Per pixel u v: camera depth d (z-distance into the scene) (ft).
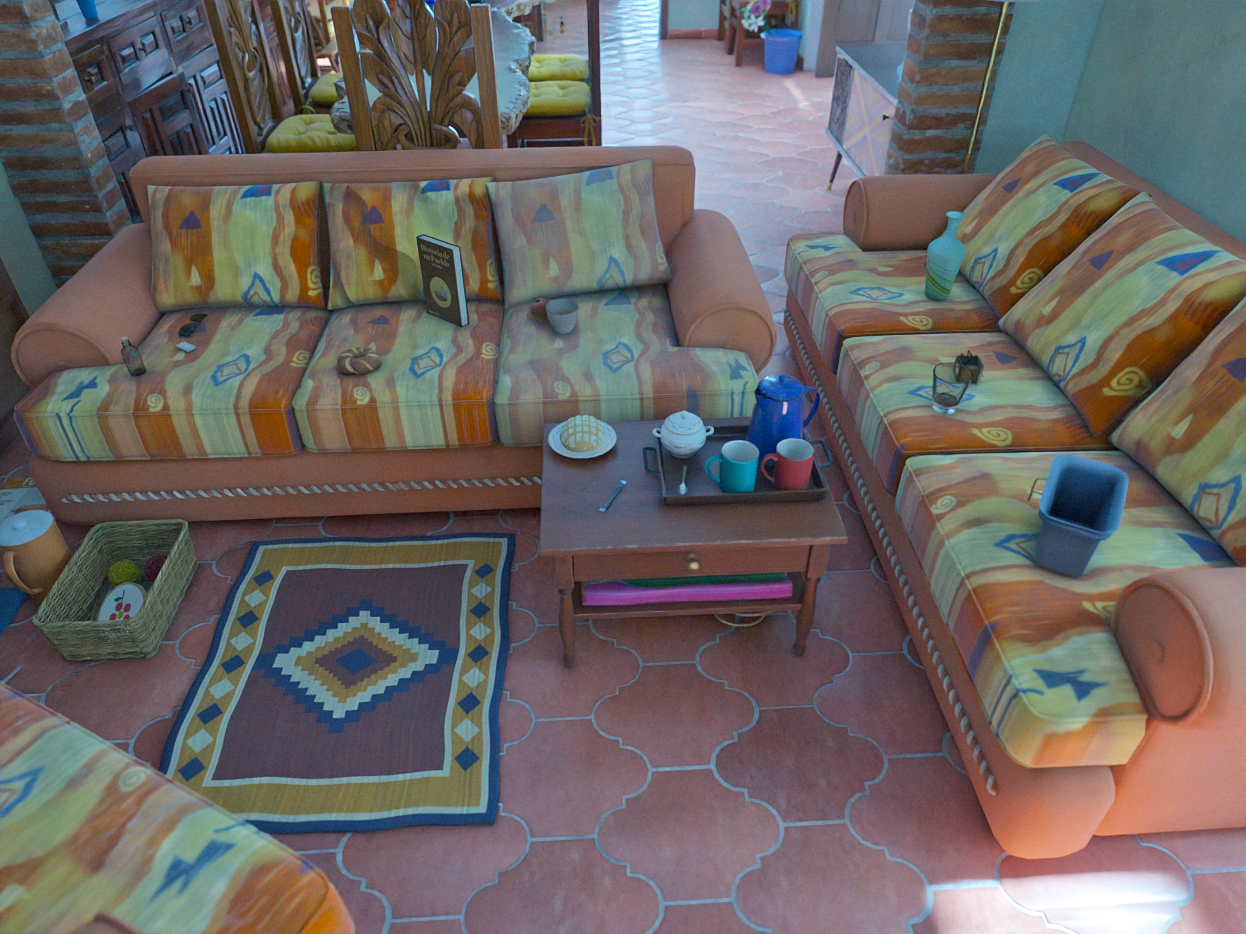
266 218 7.891
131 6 11.328
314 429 7.034
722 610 6.341
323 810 5.656
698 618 7.021
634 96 19.471
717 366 7.262
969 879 5.315
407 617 7.013
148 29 11.805
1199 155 7.825
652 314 8.003
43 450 7.011
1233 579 4.419
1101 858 5.417
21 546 6.652
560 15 26.907
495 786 5.792
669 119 18.052
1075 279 6.996
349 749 6.038
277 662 6.644
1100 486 5.432
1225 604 4.281
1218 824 5.312
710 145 16.677
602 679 6.537
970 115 9.752
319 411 6.945
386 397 6.957
